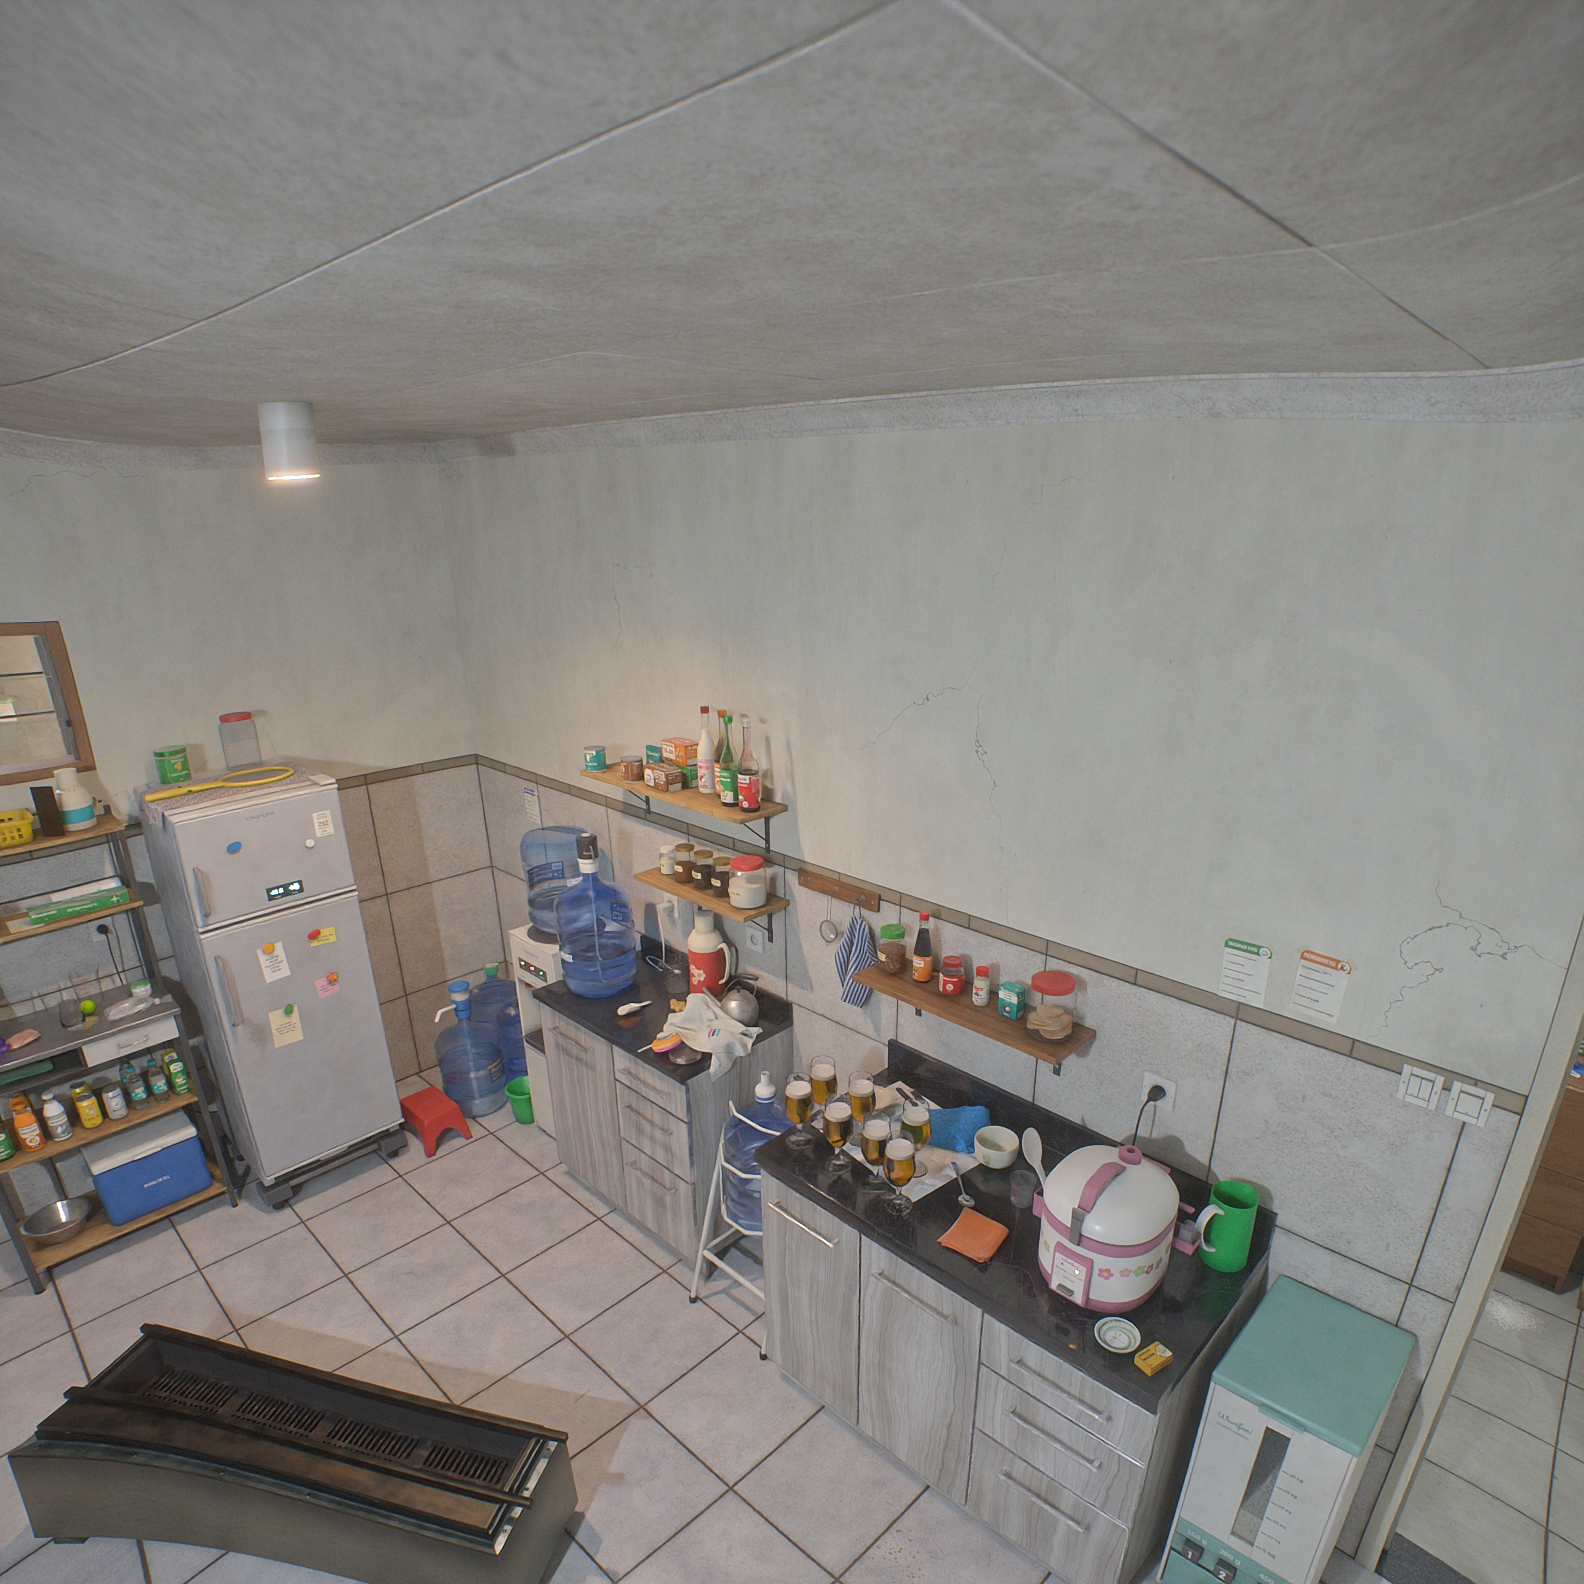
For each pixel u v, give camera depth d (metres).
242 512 3.413
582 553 3.416
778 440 2.667
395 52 0.542
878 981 2.741
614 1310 3.238
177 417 2.284
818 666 2.802
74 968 3.373
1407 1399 2.183
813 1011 3.270
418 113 0.604
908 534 2.464
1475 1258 1.986
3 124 0.764
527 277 1.055
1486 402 1.554
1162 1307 2.153
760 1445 2.769
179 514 3.257
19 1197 3.419
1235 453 1.888
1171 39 0.513
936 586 2.451
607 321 1.352
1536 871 1.731
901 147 0.664
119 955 3.485
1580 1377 2.919
